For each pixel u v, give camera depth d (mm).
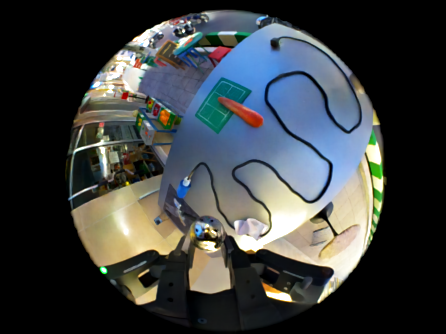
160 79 1605
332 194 181
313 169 201
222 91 241
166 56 744
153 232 490
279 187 255
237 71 204
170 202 511
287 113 195
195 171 364
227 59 195
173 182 445
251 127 246
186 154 362
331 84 90
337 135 141
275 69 159
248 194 301
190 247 57
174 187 453
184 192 370
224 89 237
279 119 203
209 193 363
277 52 124
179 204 446
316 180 202
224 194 337
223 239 70
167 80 1519
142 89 2103
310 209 224
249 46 145
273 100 199
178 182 427
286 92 176
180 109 1566
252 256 52
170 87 1534
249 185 292
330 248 404
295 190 236
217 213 376
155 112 1128
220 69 218
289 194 247
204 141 315
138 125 1157
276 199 267
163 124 1184
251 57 167
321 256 458
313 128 175
